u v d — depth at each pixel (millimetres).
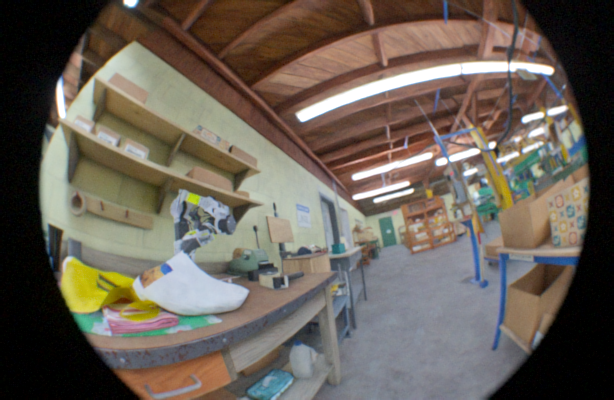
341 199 5021
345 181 5653
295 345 531
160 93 686
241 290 345
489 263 1188
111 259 262
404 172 5297
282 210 1904
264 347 284
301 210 2351
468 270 1482
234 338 201
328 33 1326
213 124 1196
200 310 236
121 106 352
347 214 5326
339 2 941
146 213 558
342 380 481
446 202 8209
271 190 1809
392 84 1514
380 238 9644
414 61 1451
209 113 1162
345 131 3068
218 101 1272
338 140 3079
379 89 1581
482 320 443
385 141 3261
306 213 2476
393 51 1515
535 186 969
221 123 1291
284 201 2001
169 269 252
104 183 321
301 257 1165
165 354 68
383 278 2857
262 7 912
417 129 2978
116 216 362
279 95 2162
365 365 596
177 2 439
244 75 1711
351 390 372
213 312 258
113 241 316
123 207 423
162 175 571
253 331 249
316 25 1219
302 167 2831
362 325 1224
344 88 2166
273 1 870
